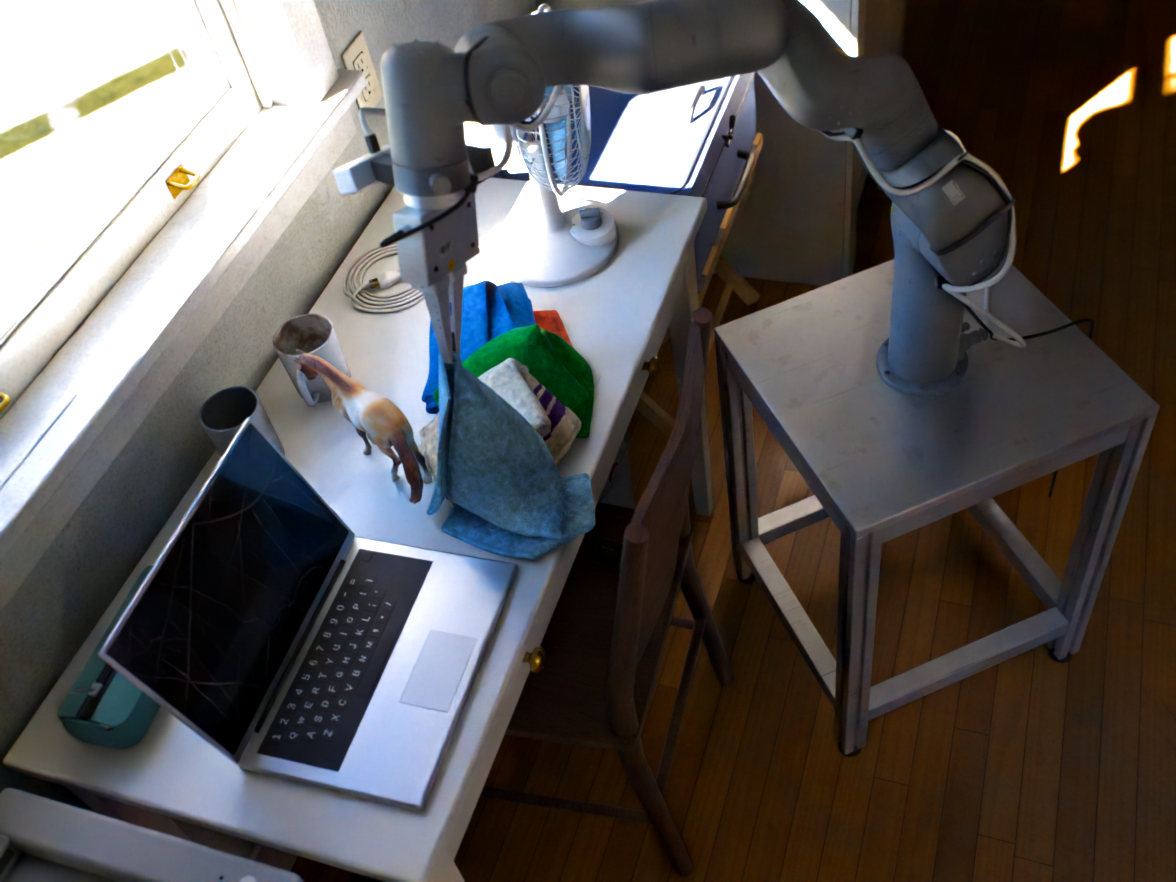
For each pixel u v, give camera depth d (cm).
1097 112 301.1
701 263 208.4
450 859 126.6
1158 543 215.6
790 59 122.5
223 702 123.9
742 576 219.2
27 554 130.3
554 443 147.5
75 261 142.5
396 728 125.5
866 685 179.6
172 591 119.4
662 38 112.0
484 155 228.6
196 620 121.7
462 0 210.4
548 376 152.1
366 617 135.5
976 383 161.7
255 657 128.2
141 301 145.2
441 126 110.6
